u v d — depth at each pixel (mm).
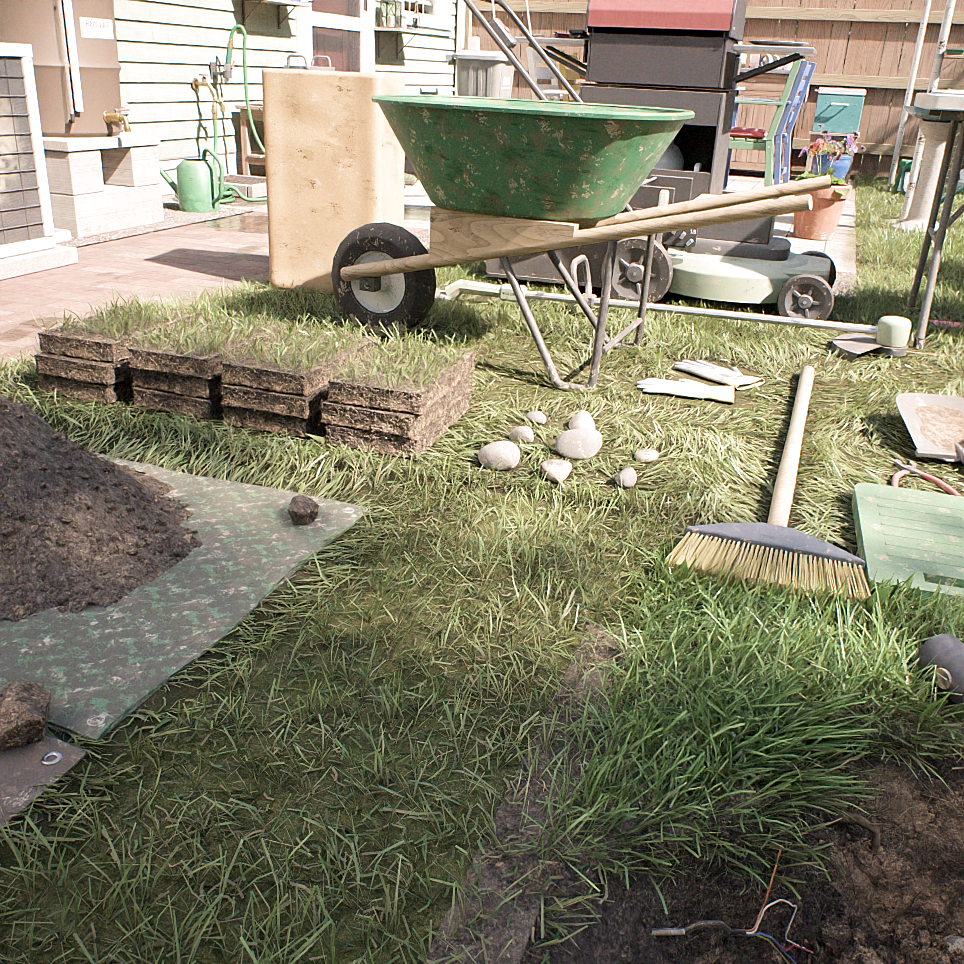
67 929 883
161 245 4076
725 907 1049
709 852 1042
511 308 3079
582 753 1132
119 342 2174
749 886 1051
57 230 4067
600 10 4298
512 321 3108
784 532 1633
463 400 2220
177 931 886
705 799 1072
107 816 1009
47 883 931
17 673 1232
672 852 1026
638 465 2002
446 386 2072
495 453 1923
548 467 1893
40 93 4010
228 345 2184
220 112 5903
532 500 1700
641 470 1977
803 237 5070
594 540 1671
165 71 5373
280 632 1358
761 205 2079
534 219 2385
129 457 1912
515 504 1784
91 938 875
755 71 4249
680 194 3616
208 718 1174
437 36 8713
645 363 2716
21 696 1106
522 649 1345
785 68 8184
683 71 4286
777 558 1601
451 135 2301
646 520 1754
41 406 2171
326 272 3332
